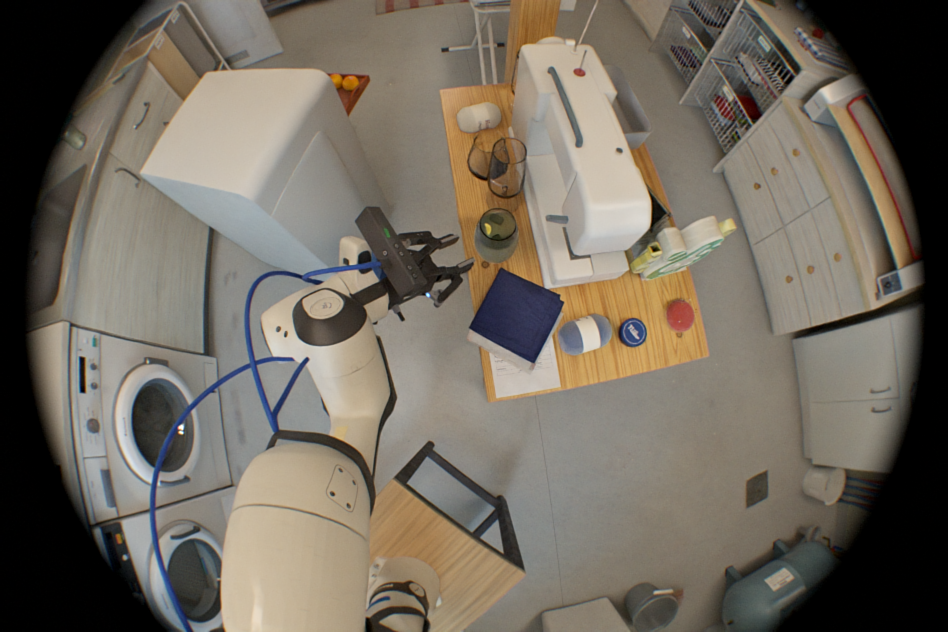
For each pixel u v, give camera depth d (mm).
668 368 1435
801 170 1036
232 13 1420
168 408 1120
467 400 1419
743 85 1492
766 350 1440
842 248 903
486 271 758
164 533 782
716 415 1382
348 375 413
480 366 1448
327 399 436
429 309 1499
